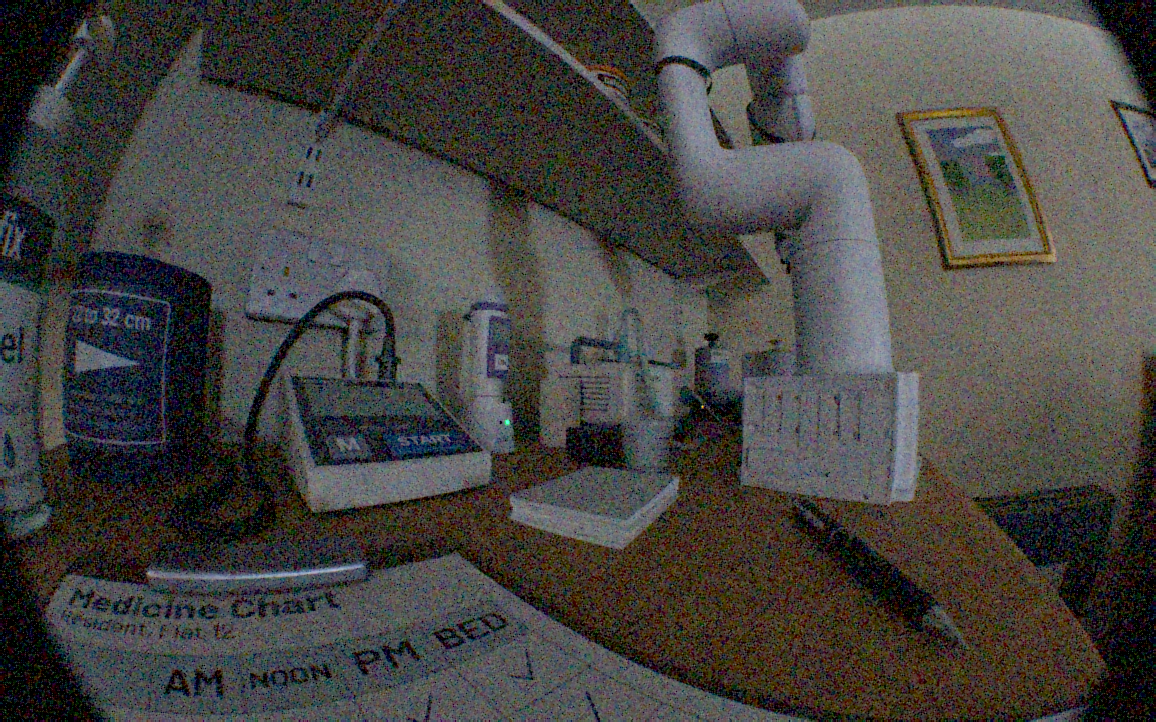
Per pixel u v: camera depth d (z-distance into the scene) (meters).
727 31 0.247
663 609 0.090
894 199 0.758
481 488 0.216
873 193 0.800
